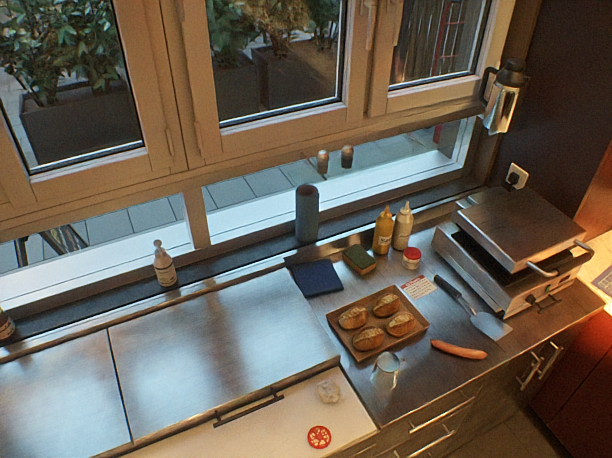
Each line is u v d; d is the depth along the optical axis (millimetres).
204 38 1072
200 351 1302
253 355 1295
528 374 1660
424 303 1501
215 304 1430
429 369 1318
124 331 1348
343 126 1465
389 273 1600
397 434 1361
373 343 1339
